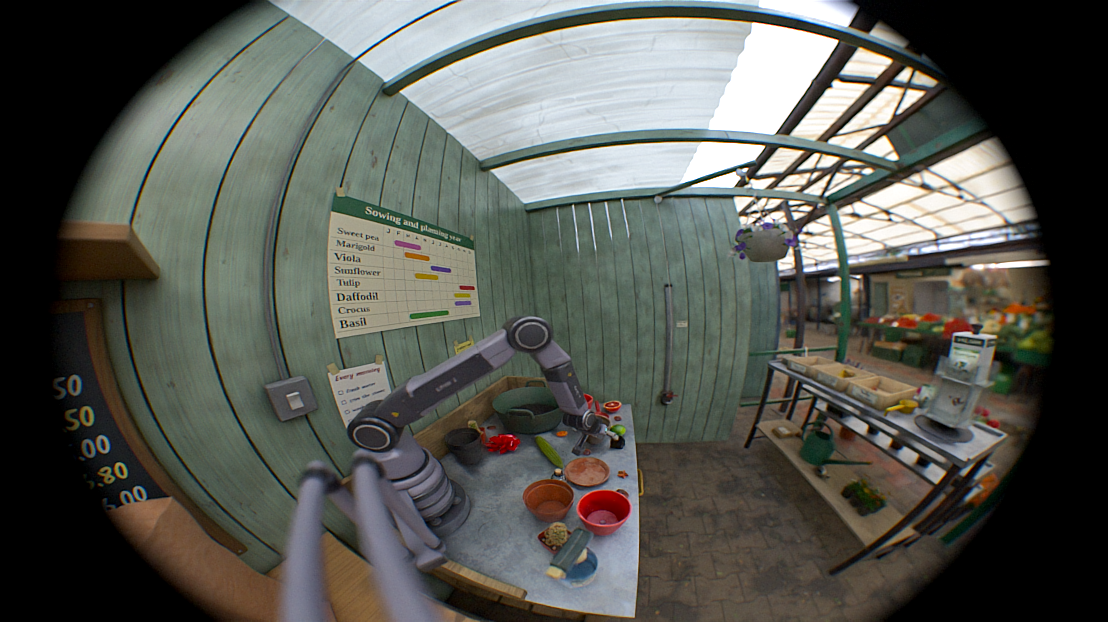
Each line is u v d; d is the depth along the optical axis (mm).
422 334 614
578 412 432
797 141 422
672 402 1310
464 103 465
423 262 614
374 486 92
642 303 1384
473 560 215
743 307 1191
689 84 348
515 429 738
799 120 425
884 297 2765
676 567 413
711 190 1083
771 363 1082
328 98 179
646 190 1211
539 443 639
